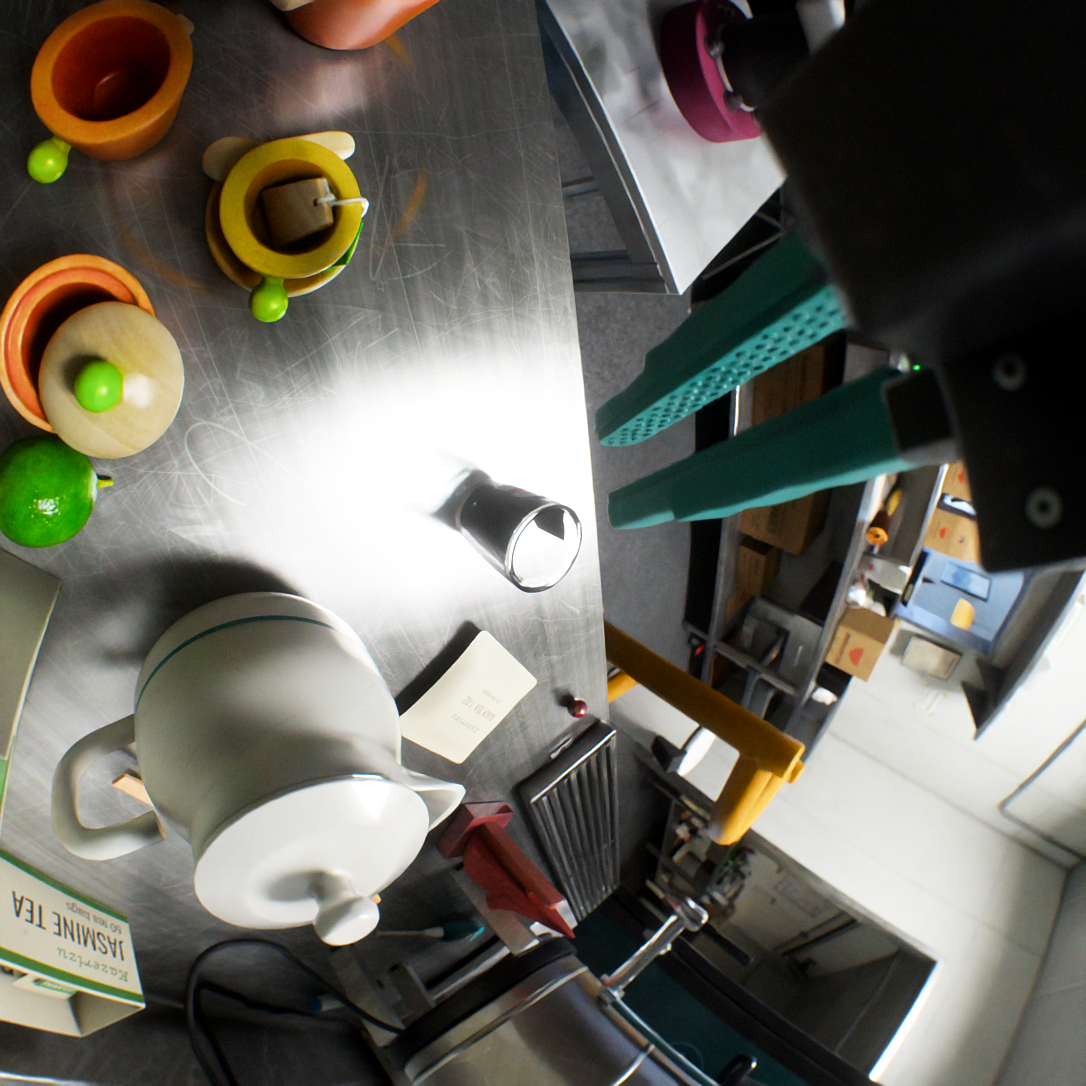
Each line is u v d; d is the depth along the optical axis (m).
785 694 2.921
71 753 0.123
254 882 0.104
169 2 0.079
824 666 2.026
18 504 0.096
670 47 0.310
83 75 0.067
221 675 0.135
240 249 0.124
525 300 0.250
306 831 0.113
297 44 0.122
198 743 0.121
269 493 0.197
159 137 0.103
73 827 0.097
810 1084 0.427
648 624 2.421
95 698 0.160
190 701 0.127
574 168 1.175
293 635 0.163
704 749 2.035
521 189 0.220
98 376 0.088
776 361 0.095
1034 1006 0.806
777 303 0.075
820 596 2.010
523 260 0.239
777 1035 0.551
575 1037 0.265
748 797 0.805
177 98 0.086
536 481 0.306
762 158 0.475
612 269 0.498
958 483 1.506
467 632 0.314
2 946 0.079
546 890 0.331
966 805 1.964
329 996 0.363
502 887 0.342
